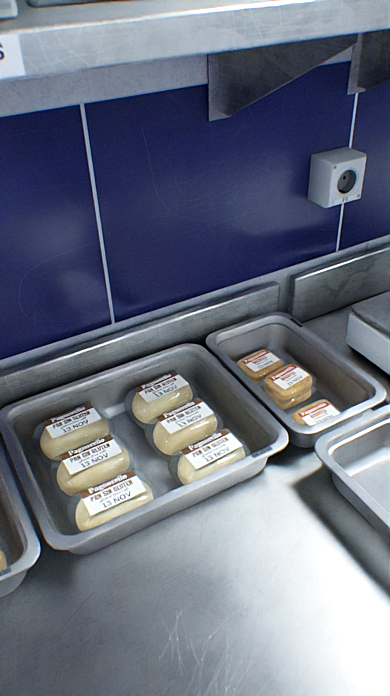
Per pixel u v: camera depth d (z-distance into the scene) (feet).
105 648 1.944
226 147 2.731
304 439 2.572
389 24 1.648
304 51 1.996
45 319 2.719
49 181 2.390
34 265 2.549
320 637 1.952
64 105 2.264
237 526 2.320
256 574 2.147
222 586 2.112
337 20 1.557
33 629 2.004
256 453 2.349
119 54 1.319
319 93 2.837
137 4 1.489
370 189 3.363
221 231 2.973
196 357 2.952
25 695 1.832
